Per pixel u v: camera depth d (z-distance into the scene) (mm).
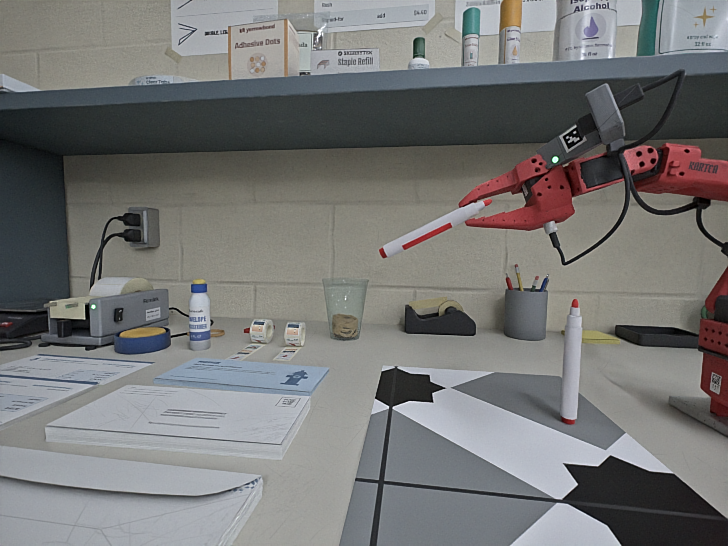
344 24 822
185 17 875
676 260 760
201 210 907
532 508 247
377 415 383
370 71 561
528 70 499
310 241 872
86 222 956
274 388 436
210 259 913
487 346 669
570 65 491
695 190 345
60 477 245
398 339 712
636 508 249
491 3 774
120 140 796
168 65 891
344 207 854
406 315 757
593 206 775
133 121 674
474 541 219
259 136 754
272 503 250
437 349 644
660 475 286
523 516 240
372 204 843
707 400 410
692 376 521
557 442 333
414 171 824
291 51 598
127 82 910
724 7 491
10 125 706
